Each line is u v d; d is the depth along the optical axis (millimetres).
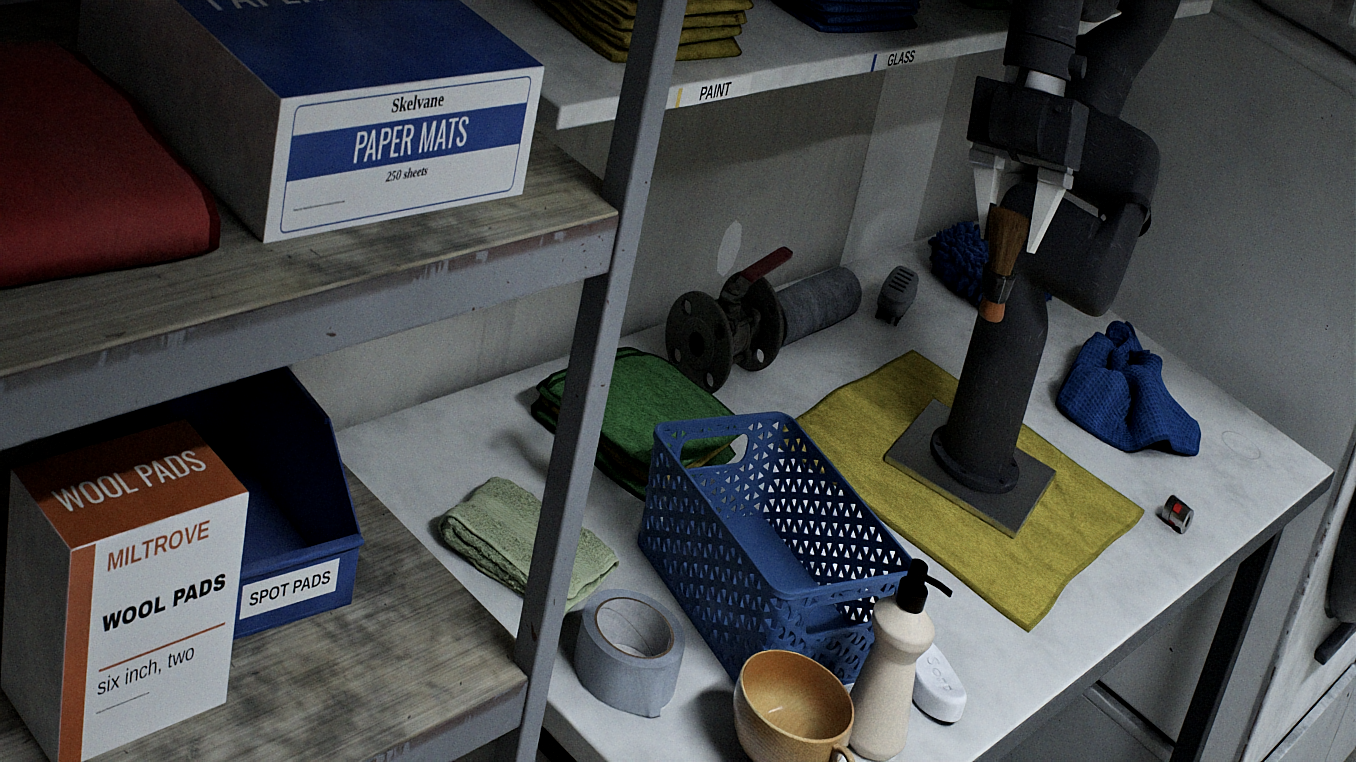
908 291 2653
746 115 2416
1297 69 2724
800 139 2543
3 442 1086
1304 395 2799
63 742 1384
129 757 1428
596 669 1778
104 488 1385
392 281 1309
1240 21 2777
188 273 1219
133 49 1378
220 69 1291
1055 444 2499
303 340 1261
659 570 1979
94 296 1162
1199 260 2890
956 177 2957
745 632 1845
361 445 2014
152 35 1355
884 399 2448
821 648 1868
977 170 1892
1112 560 2291
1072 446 2510
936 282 2816
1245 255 2833
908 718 1829
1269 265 2807
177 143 1348
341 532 1659
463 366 2159
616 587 1942
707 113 2346
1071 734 3181
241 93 1275
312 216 1305
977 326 2283
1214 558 2373
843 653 1895
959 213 3016
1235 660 2841
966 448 2309
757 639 1829
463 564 1896
